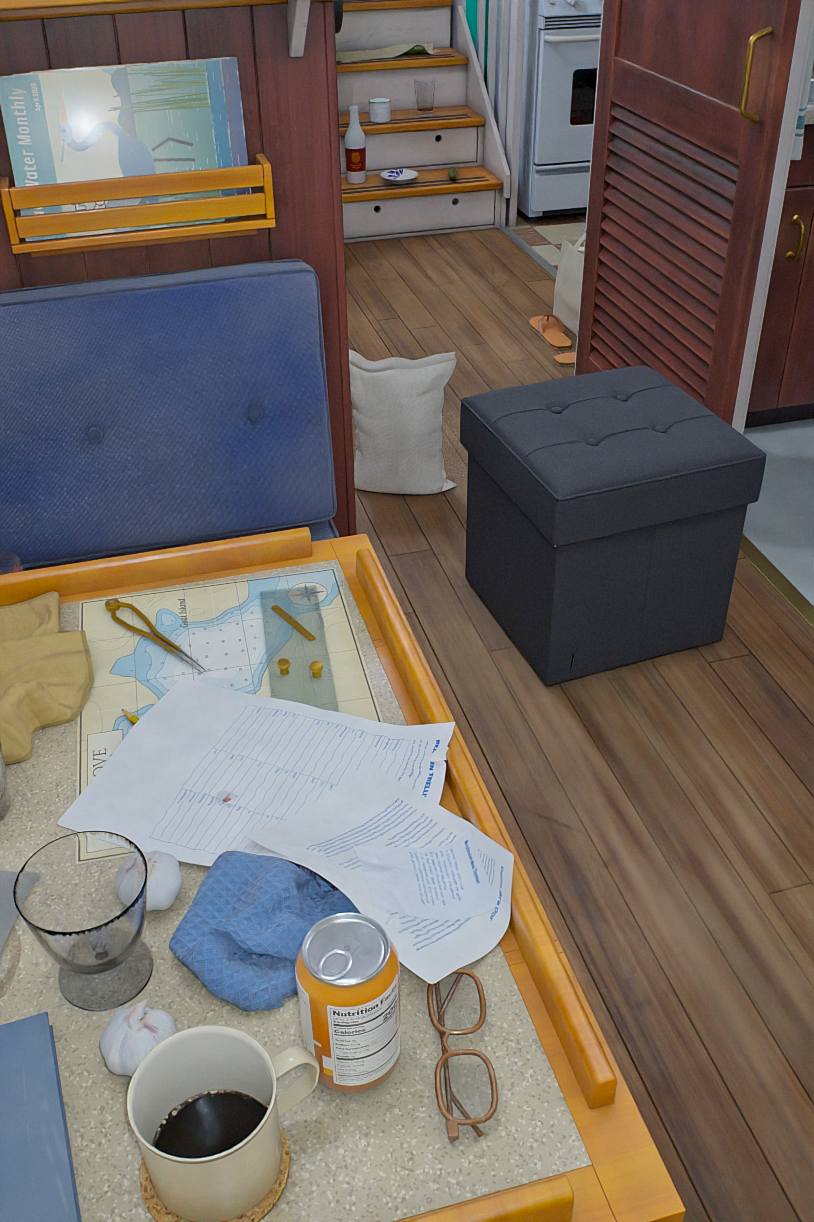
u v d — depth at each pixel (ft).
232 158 5.127
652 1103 5.025
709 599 7.442
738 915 5.861
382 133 14.703
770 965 5.607
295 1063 2.276
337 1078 2.409
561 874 6.102
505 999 2.669
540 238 14.696
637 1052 5.230
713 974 5.570
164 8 4.740
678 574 7.206
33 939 2.822
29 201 4.870
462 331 12.195
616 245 9.466
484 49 15.591
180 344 5.301
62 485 5.473
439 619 7.983
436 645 7.743
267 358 5.438
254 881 2.809
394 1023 2.383
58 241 5.000
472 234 14.859
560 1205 2.191
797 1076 5.119
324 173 5.362
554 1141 2.383
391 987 2.299
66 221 4.959
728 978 5.549
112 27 4.768
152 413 5.406
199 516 5.725
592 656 7.340
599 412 7.170
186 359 5.335
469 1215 2.156
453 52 15.401
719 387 8.168
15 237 4.939
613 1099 2.436
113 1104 2.461
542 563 6.966
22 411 5.260
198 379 5.388
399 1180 2.319
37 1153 2.310
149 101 4.903
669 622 7.425
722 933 5.770
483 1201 2.179
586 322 10.254
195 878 2.979
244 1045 2.301
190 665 3.702
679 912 5.883
